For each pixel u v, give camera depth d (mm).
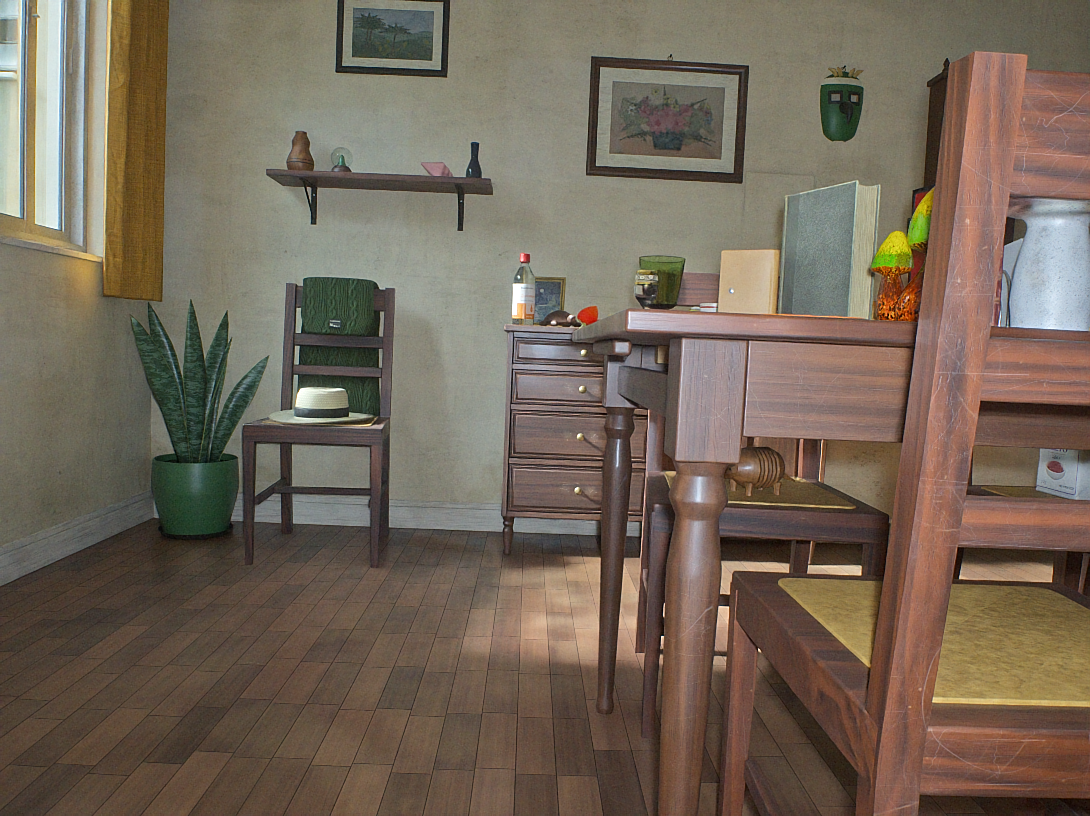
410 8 2915
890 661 568
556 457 2706
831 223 1056
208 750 1349
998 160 494
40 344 2308
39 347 2304
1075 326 811
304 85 2938
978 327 515
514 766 1350
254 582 2304
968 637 766
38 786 1208
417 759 1358
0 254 2108
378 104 2951
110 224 2487
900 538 562
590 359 2679
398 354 3034
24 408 2245
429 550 2760
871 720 594
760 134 2994
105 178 2557
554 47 2948
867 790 595
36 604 2019
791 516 1415
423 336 3030
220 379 2732
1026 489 1744
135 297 2629
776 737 1491
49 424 2370
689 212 3013
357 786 1264
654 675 1456
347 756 1356
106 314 2672
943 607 555
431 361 3039
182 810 1171
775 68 2973
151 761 1303
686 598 791
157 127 2749
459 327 3030
